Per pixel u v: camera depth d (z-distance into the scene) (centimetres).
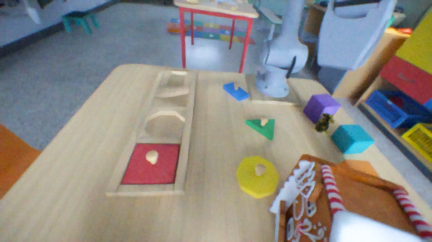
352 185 18.4
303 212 19.6
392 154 145.0
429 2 166.3
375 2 23.3
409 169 135.2
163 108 37.6
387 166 37.4
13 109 120.3
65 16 212.7
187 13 388.2
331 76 200.7
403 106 176.5
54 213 22.4
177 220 23.9
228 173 30.4
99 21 269.6
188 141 32.0
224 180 29.3
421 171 134.6
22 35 180.2
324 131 40.9
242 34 330.3
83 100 137.0
